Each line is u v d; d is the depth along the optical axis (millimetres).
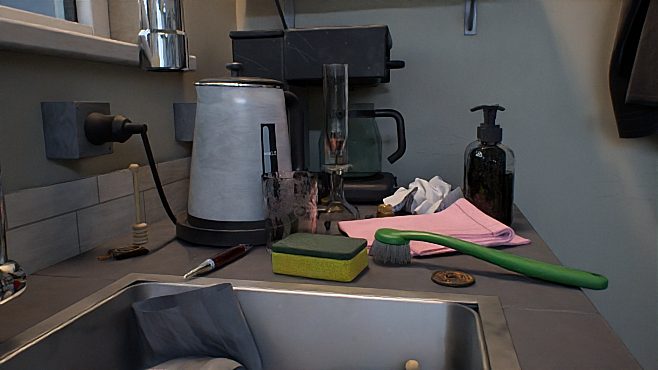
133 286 515
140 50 259
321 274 529
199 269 541
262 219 666
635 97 890
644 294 1061
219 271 563
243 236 649
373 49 876
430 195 829
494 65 1059
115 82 736
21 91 571
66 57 629
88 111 614
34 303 478
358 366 486
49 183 614
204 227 668
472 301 460
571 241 1078
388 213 800
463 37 1064
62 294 501
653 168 1021
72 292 506
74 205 632
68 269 580
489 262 532
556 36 1024
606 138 1032
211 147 656
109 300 482
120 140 612
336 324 485
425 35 1081
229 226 656
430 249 601
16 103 564
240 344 479
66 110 592
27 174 581
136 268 579
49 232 592
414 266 569
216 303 467
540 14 1024
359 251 541
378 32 871
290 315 495
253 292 500
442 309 459
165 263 596
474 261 584
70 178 649
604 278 485
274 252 551
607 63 1011
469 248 538
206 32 1020
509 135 1073
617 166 1035
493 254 527
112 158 733
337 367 492
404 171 1136
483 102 1075
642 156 1022
